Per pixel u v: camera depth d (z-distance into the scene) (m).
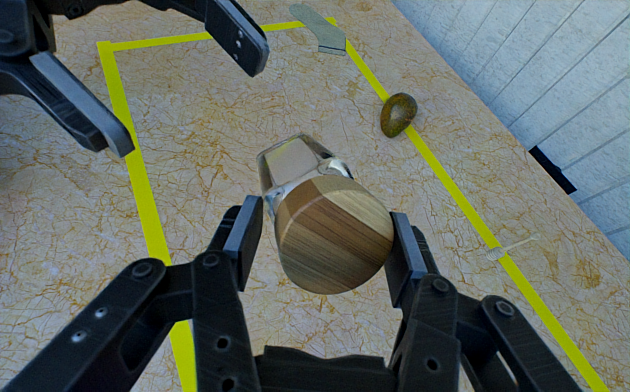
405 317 0.101
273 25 0.775
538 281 0.527
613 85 0.644
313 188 0.110
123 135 0.105
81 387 0.062
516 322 0.084
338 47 0.768
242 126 0.594
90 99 0.101
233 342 0.065
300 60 0.723
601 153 0.694
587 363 0.469
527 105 0.819
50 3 0.116
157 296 0.083
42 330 0.379
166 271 0.087
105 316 0.072
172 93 0.607
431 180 0.603
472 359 0.094
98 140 0.107
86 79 0.589
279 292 0.448
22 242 0.425
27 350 0.366
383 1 0.929
